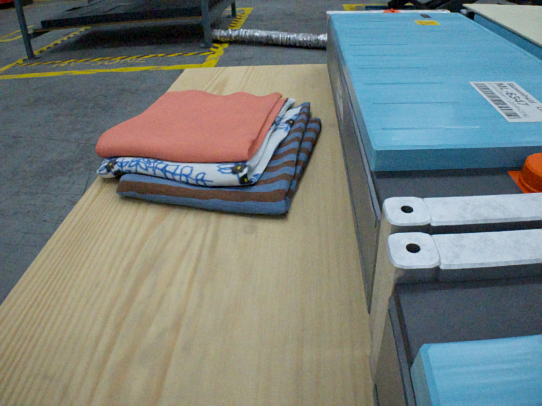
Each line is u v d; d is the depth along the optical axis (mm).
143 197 390
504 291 164
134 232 354
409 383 138
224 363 235
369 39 500
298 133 469
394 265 174
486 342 126
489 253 174
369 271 260
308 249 326
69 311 272
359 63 413
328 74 713
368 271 264
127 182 395
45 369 228
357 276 295
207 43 2414
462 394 110
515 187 233
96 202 398
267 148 441
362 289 284
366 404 205
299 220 360
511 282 168
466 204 208
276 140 455
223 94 652
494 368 116
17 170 1210
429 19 600
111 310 274
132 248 335
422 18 608
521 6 673
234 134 449
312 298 280
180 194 378
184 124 485
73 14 2612
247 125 468
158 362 236
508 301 159
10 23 4193
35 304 277
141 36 2868
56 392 214
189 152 408
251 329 258
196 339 252
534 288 163
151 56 2336
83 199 403
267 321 263
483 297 163
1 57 2683
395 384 155
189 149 409
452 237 187
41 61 2458
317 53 2189
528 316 150
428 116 292
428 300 165
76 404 208
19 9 2387
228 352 242
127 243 341
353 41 494
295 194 396
